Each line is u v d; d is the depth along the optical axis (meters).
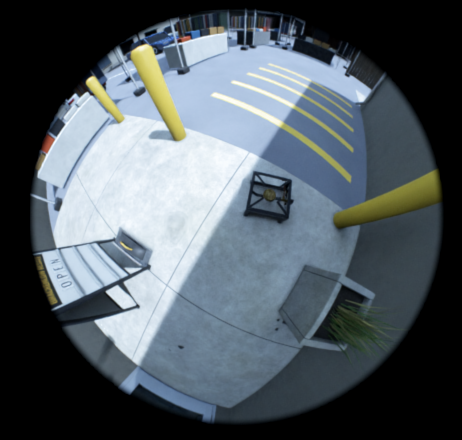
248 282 0.990
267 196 0.970
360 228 1.071
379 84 0.756
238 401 0.616
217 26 1.274
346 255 1.018
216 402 0.602
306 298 0.725
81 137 1.147
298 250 1.040
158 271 0.999
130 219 1.096
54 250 0.354
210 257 1.032
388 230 0.676
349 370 0.287
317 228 1.077
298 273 0.999
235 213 1.106
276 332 0.883
